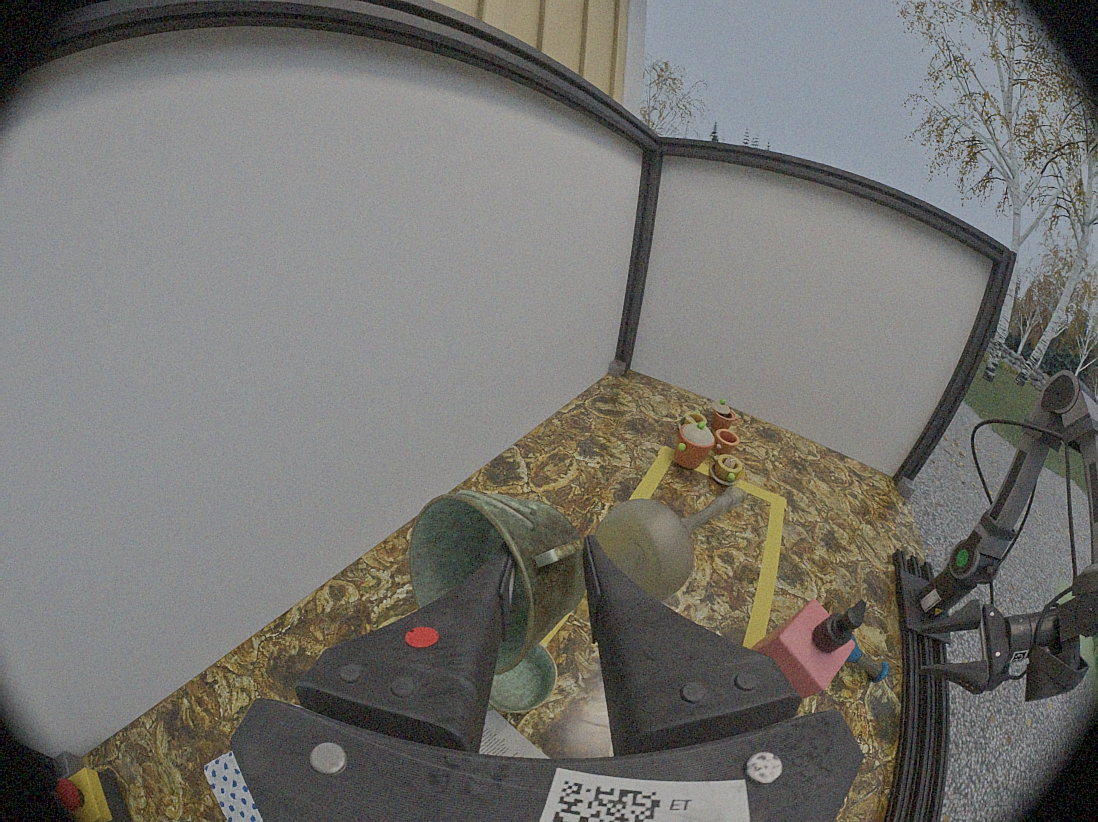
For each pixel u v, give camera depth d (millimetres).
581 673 308
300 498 305
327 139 193
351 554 392
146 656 131
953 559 238
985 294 296
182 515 186
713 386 844
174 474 176
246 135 137
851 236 481
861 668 250
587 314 713
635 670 53
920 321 441
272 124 148
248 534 254
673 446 678
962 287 339
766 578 406
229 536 234
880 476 596
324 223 231
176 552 180
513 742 236
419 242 324
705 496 557
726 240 665
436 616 69
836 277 541
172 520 177
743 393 798
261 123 141
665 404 823
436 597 146
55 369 66
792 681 204
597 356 842
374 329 323
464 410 498
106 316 99
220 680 199
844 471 616
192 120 95
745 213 608
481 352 482
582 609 379
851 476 600
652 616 70
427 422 441
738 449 678
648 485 577
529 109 348
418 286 348
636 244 766
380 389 358
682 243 732
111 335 106
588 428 715
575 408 779
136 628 128
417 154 270
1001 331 3200
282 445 272
